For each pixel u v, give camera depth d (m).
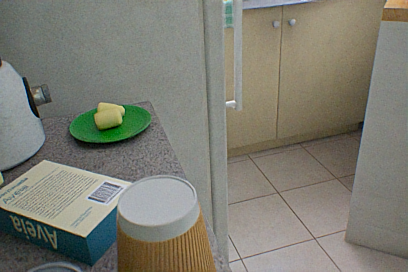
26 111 0.610
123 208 0.342
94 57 0.870
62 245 0.435
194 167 1.086
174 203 0.344
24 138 0.609
